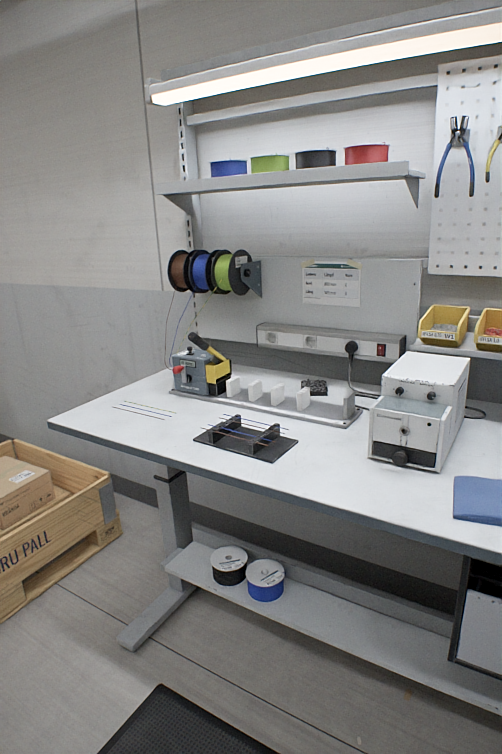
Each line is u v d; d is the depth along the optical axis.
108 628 1.755
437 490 0.952
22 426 2.999
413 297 1.395
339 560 1.950
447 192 1.264
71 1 1.820
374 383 1.633
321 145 1.484
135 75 1.768
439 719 1.366
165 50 1.668
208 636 1.706
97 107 1.911
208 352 1.442
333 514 0.929
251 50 1.358
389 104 1.343
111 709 1.446
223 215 1.751
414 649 1.273
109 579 2.004
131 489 2.569
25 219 2.370
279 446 1.150
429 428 0.983
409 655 1.256
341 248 1.552
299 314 1.614
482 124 1.172
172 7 1.602
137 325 2.163
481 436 1.164
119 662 1.611
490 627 0.904
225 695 1.482
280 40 1.306
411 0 1.230
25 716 1.424
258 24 1.467
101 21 1.774
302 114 1.484
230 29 1.520
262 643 1.667
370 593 1.402
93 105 1.919
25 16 1.971
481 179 1.212
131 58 1.754
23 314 2.623
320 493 0.964
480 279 1.358
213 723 1.386
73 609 1.848
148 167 1.866
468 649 0.945
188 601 1.872
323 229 1.565
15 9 1.990
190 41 1.607
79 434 1.312
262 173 1.337
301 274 1.565
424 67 1.267
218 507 2.242
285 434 1.228
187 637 1.705
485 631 0.912
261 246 1.706
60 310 2.433
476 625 0.919
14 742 1.345
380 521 0.876
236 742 1.328
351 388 1.491
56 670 1.584
